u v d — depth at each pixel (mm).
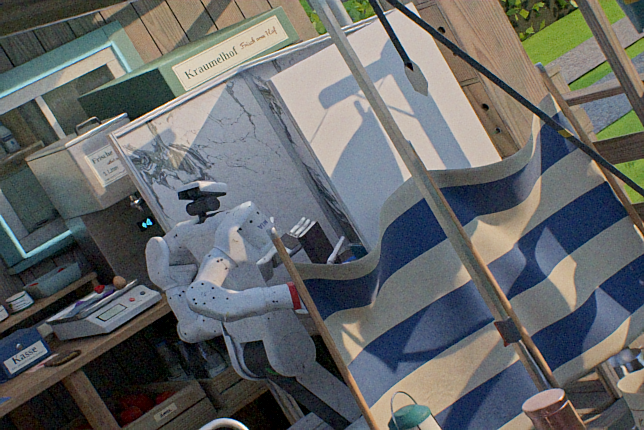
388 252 4251
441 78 4649
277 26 5547
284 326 4559
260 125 5320
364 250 4548
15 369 5054
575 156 4693
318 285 4061
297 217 5346
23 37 5663
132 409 5279
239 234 4334
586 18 4579
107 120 5405
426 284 4320
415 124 4553
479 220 4451
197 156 5142
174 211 5051
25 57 5655
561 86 5663
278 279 5251
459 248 3813
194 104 5172
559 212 4679
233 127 5251
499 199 4457
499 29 4857
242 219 4339
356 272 4032
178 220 5054
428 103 4599
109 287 5357
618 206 4738
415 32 4618
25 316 5286
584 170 4703
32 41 5682
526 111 4868
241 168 5241
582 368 4574
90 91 5699
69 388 4924
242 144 5261
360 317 4183
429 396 4256
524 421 4324
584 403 5032
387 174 4455
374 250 4046
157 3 6025
